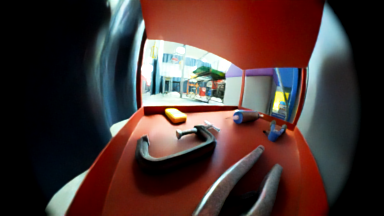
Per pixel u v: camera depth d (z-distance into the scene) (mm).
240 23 94
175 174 78
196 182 68
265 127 225
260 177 55
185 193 53
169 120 258
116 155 69
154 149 119
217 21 113
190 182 68
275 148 102
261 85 373
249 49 193
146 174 68
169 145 136
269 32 71
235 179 53
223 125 246
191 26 148
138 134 153
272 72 273
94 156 51
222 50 269
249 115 261
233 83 623
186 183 66
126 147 104
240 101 509
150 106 295
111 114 171
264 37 98
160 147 127
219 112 421
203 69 1519
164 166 74
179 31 174
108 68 128
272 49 123
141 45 188
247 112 272
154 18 103
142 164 69
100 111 76
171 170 83
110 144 63
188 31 174
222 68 3879
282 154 77
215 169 87
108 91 150
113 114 179
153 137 153
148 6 59
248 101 495
